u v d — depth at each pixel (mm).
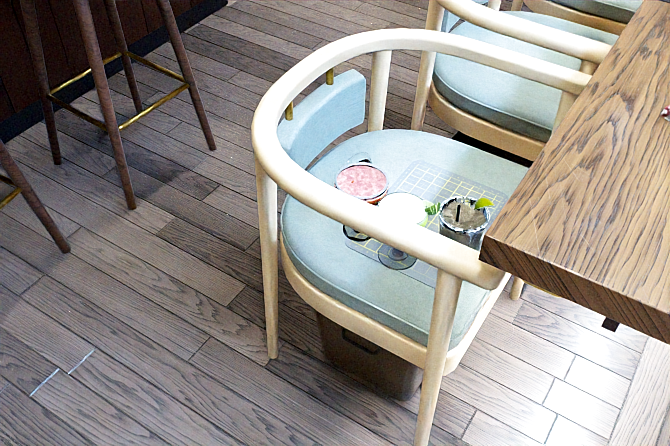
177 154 2133
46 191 2006
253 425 1477
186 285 1758
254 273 1786
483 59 1323
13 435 1456
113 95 2358
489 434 1467
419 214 1132
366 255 1228
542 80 1280
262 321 1675
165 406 1508
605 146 968
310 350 1616
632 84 1081
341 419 1489
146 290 1743
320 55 1296
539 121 1539
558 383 1558
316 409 1506
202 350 1614
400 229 967
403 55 2560
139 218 1929
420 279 1188
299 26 2708
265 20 2740
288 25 2713
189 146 2165
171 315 1686
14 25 2001
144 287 1750
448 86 1647
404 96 2368
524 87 1620
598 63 1330
